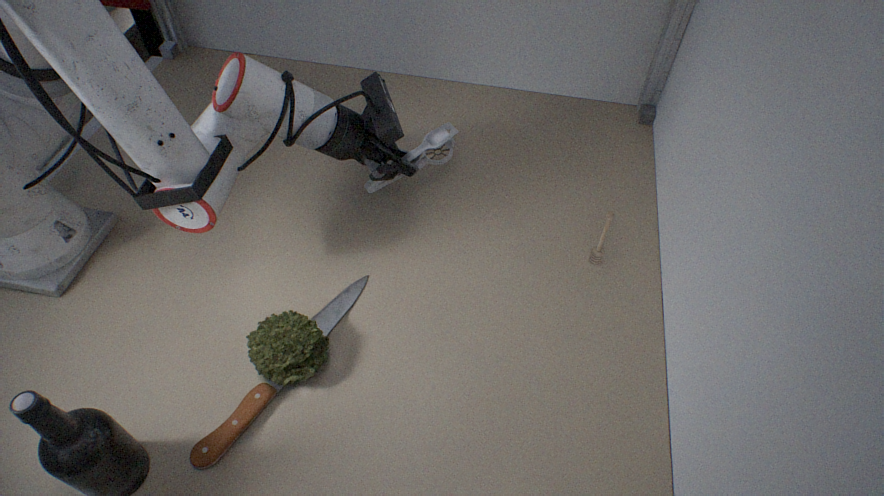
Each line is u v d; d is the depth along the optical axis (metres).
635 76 1.074
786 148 0.516
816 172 0.457
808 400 0.415
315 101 0.744
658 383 0.741
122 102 0.587
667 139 0.954
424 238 0.892
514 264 0.862
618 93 1.110
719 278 0.623
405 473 0.662
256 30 1.165
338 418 0.703
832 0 0.478
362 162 0.818
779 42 0.570
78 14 0.528
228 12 1.145
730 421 0.537
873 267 0.367
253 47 1.199
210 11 1.152
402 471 0.663
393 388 0.729
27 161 0.745
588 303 0.819
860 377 0.361
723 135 0.686
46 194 0.784
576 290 0.833
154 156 0.638
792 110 0.517
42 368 0.738
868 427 0.346
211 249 0.870
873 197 0.379
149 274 0.838
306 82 1.151
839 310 0.395
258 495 0.643
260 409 0.696
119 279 0.831
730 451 0.526
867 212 0.382
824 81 0.468
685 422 0.653
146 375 0.735
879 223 0.368
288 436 0.687
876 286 0.361
